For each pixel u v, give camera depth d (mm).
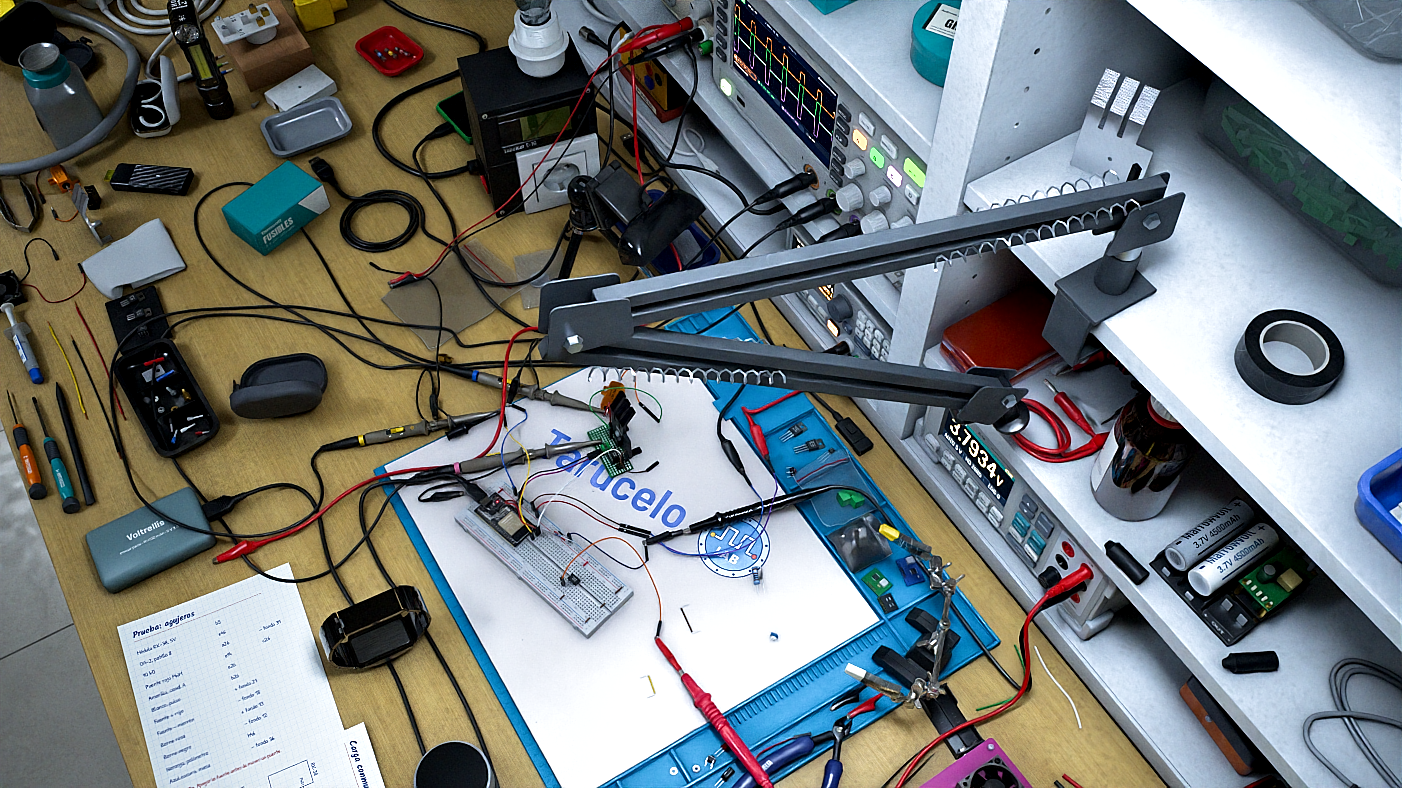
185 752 1027
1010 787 984
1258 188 889
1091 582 1005
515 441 1183
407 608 1023
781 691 1052
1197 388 795
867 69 957
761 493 1151
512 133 1255
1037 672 1063
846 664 1065
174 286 1298
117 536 1114
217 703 1050
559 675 1056
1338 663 895
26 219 1350
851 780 1014
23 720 1819
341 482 1169
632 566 1111
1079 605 1038
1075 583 995
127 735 1036
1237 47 634
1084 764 1020
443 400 1219
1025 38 801
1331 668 897
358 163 1393
